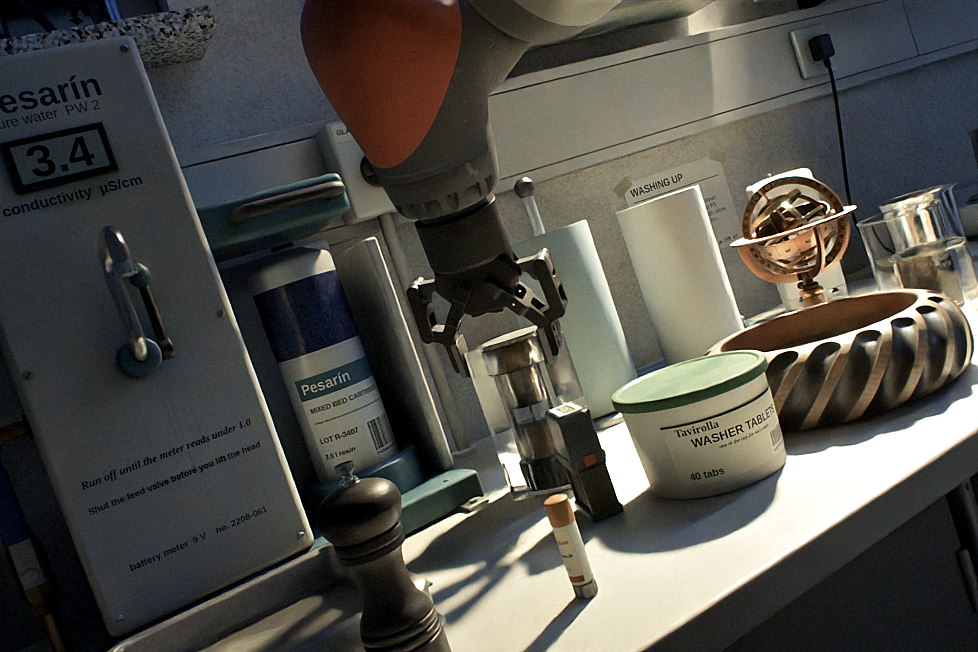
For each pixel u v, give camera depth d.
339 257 0.973
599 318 1.003
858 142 1.585
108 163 0.735
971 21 1.703
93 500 0.710
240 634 0.702
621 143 1.289
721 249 1.412
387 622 0.505
